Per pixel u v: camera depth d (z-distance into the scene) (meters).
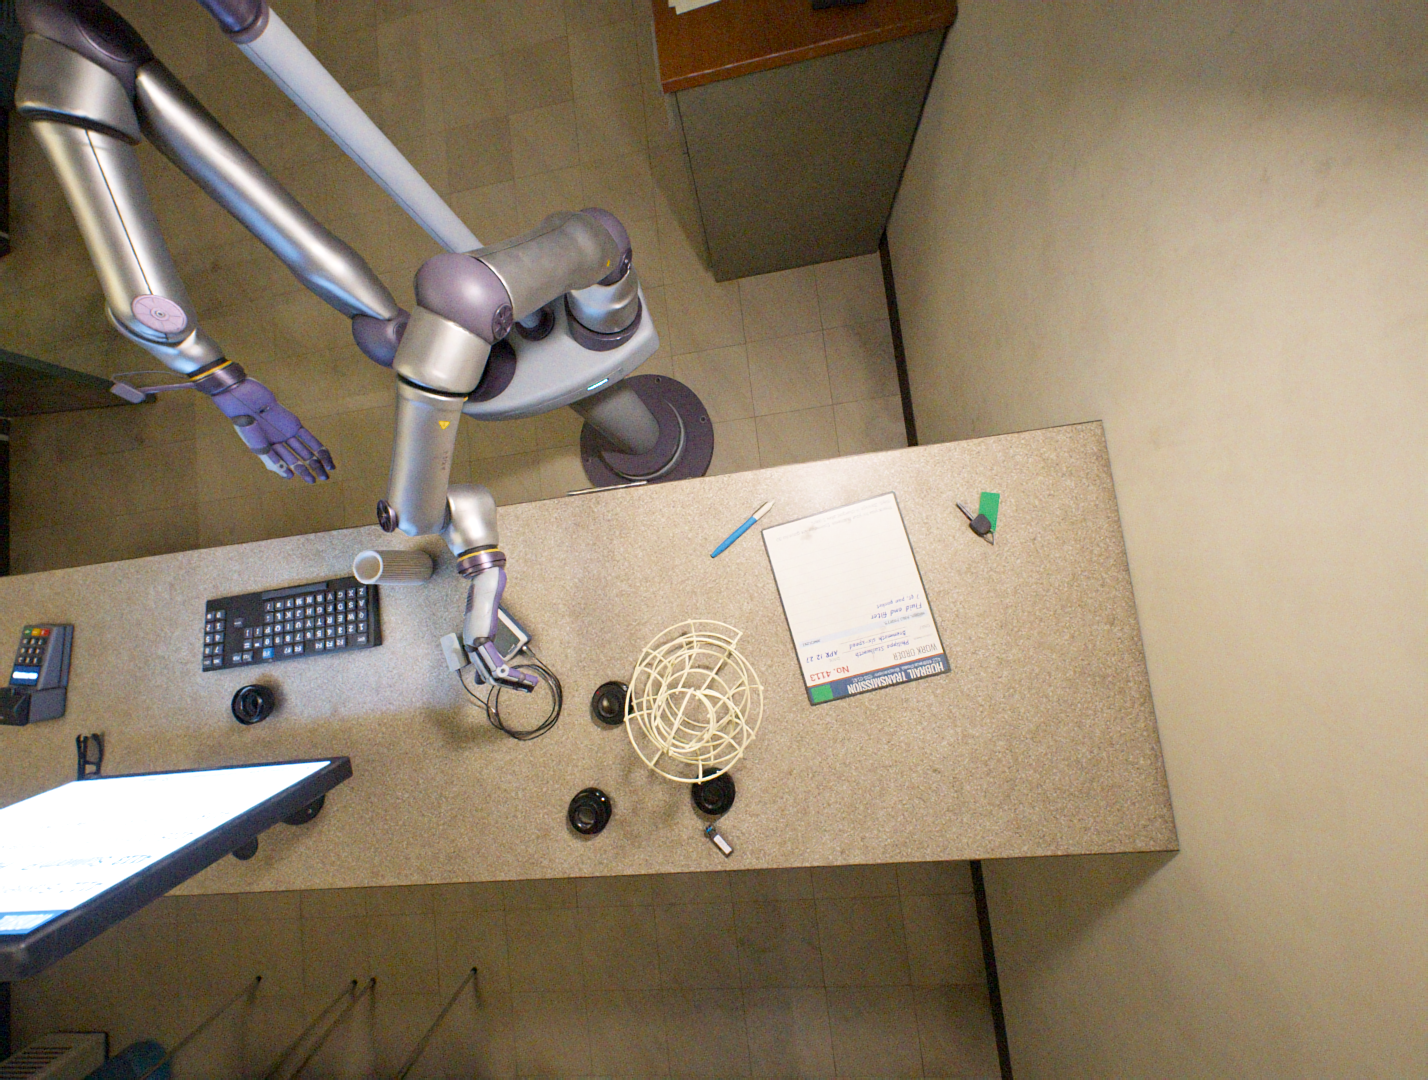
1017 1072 1.368
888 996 1.553
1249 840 0.554
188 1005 1.860
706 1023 1.618
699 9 1.036
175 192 2.109
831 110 1.156
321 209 2.009
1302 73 0.414
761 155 1.257
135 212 0.529
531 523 0.804
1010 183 0.865
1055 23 0.703
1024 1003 1.258
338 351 1.957
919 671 0.710
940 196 1.161
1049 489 0.706
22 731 0.905
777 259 1.679
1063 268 0.752
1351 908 0.457
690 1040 1.621
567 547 0.793
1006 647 0.700
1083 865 0.902
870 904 1.577
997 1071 1.501
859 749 0.717
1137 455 0.650
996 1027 1.485
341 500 1.913
